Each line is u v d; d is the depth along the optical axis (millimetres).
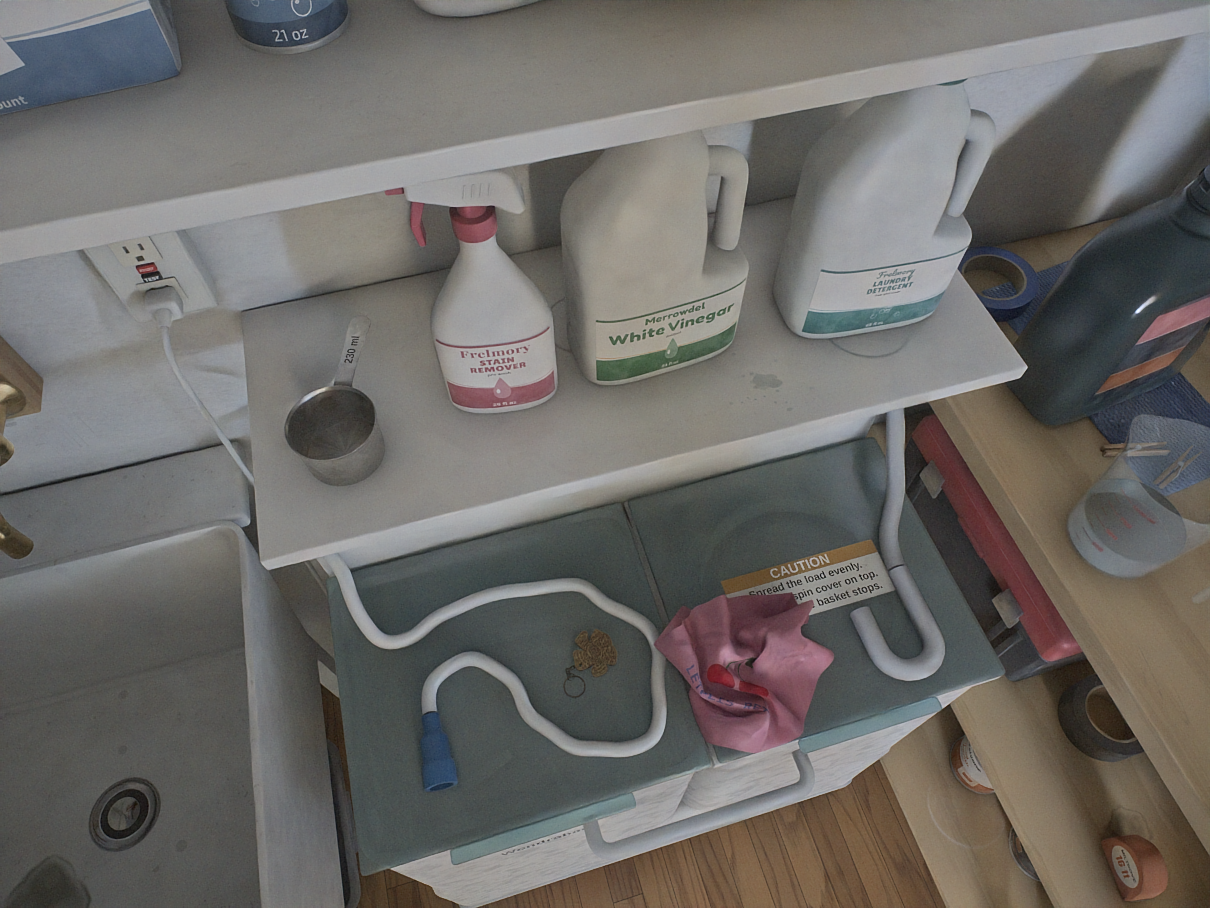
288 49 457
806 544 1131
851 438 1093
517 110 432
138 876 1034
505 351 699
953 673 936
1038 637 1123
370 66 453
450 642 1255
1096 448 955
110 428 939
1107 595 859
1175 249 774
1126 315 802
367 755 936
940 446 1251
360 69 452
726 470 1066
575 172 826
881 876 1520
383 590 1043
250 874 1035
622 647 1342
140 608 1040
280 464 749
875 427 1479
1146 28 483
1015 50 469
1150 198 1149
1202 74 969
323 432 766
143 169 408
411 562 1012
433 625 942
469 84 444
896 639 1158
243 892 1024
